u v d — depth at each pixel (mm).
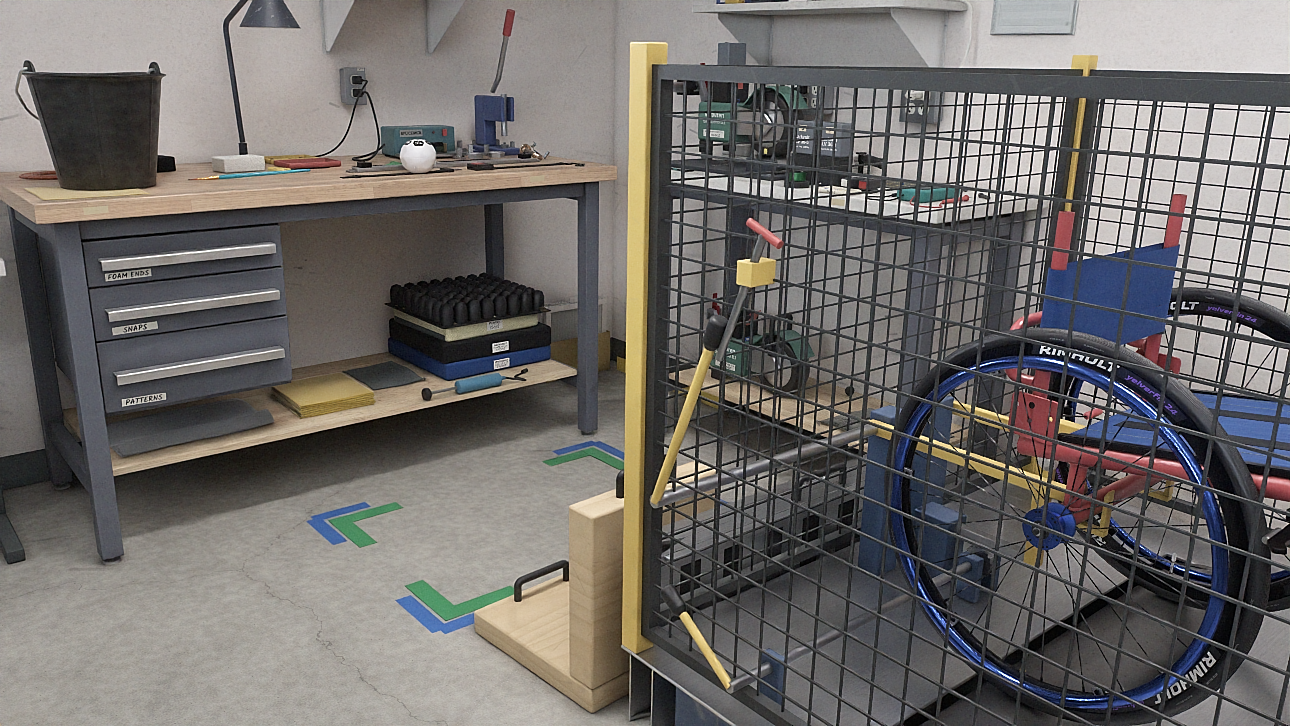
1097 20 2501
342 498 2920
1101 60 2510
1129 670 1704
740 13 3193
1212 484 1326
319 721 1949
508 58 3654
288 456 3214
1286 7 2188
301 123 3237
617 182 4065
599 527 1883
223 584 2440
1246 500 934
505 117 3427
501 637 2177
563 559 2592
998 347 1532
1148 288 1684
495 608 2254
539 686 2070
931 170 2936
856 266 3205
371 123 3384
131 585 2428
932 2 2662
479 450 3291
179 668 2107
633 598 1693
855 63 3079
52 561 2534
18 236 2726
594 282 3282
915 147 2965
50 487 2957
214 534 2690
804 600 1897
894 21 2949
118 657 2141
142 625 2261
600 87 3937
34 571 2484
